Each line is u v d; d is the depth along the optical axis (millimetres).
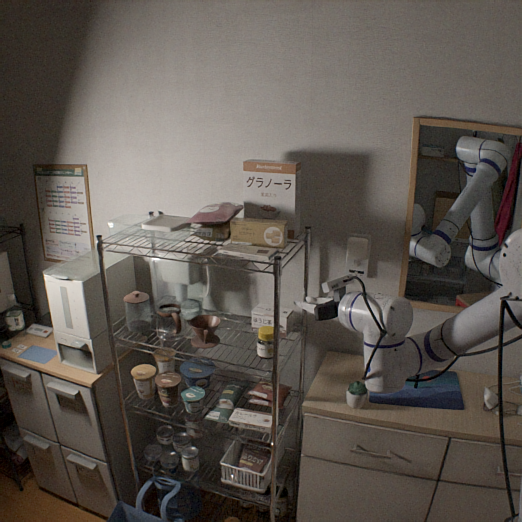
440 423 1342
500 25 1213
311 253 1678
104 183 1887
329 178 1568
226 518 2005
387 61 1375
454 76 1319
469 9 1230
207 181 1725
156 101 1688
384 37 1352
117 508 1880
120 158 1821
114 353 1670
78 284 1624
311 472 1524
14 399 1949
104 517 2062
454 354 1044
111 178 1867
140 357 2017
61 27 1718
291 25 1435
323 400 1476
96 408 1784
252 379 1950
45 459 2032
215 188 1723
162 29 1584
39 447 1952
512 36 1212
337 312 1225
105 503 1974
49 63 1793
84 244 2019
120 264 1822
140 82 1683
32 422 1957
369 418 1386
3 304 2112
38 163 1981
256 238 1463
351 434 1417
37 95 1866
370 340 1104
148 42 1619
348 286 1671
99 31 1668
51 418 1893
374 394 1495
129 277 1892
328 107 1489
